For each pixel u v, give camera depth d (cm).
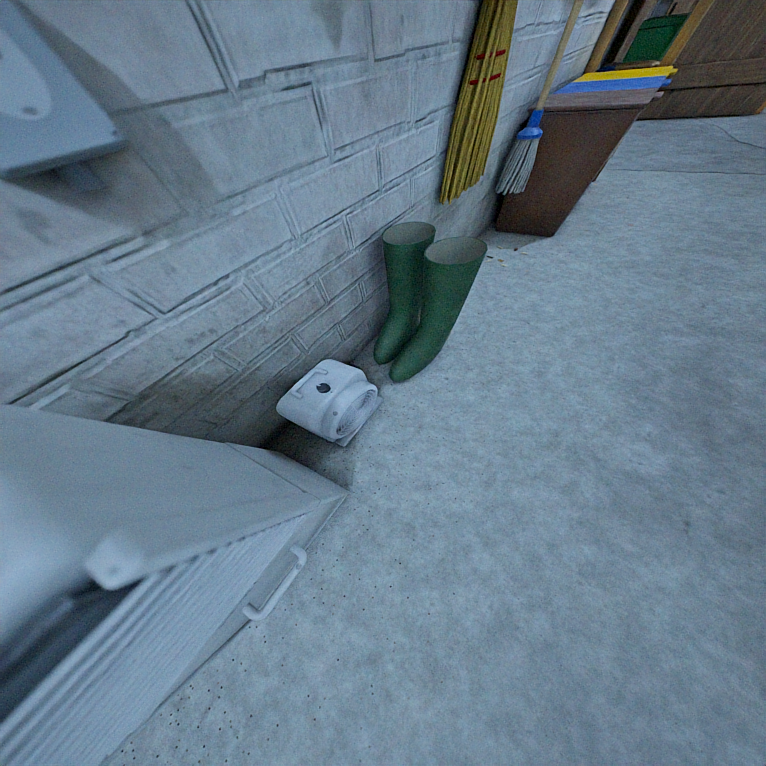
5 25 11.8
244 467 30.2
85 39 15.5
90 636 10.6
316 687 37.0
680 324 71.5
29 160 14.1
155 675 18.3
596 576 41.4
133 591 12.4
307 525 35.2
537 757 31.8
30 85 13.0
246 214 28.7
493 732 33.2
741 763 30.2
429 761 32.3
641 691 34.0
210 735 35.2
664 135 171.4
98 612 11.2
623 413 57.5
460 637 38.7
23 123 13.4
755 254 86.9
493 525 46.9
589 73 104.4
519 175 85.0
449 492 51.0
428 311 54.2
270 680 37.8
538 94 80.7
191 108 20.8
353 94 31.3
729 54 161.6
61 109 14.1
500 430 57.7
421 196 56.9
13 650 8.7
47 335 21.1
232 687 37.7
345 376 44.8
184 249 25.7
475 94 45.9
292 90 25.9
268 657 39.3
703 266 85.7
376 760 32.7
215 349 35.2
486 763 31.8
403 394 66.1
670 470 49.6
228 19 19.8
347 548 46.9
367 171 40.0
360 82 31.2
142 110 18.8
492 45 42.1
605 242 100.0
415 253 48.2
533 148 78.8
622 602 39.3
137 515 12.5
